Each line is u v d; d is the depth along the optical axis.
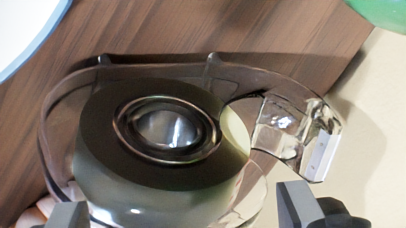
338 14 0.356
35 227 0.213
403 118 0.356
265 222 0.410
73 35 0.322
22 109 0.335
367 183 0.364
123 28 0.327
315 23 0.355
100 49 0.330
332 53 0.368
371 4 0.242
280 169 0.409
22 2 0.277
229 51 0.350
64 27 0.319
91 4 0.316
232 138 0.316
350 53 0.372
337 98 0.389
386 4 0.240
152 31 0.332
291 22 0.351
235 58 0.353
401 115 0.357
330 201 0.215
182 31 0.337
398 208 0.348
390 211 0.351
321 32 0.359
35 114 0.338
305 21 0.353
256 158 0.393
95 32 0.324
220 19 0.339
